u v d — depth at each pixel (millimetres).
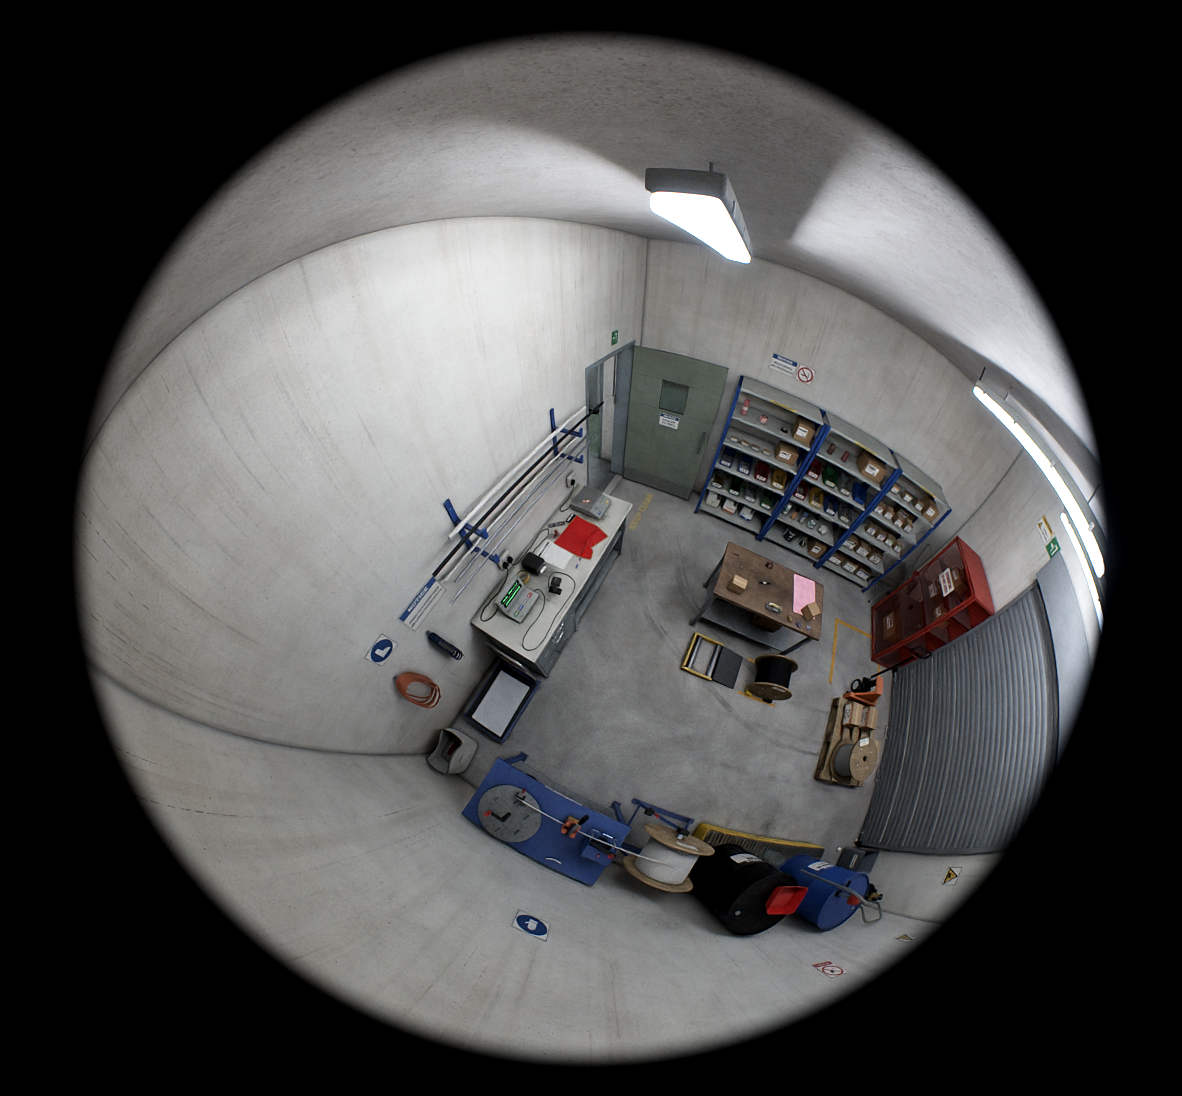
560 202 659
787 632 2777
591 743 2456
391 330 785
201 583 391
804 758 2129
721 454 3483
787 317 1926
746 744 2338
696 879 1295
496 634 2187
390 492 1166
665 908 1009
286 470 658
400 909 356
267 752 595
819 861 1038
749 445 3041
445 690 2217
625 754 2385
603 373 3586
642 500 4260
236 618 551
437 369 1091
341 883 298
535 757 2366
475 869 914
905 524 2291
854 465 2407
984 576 1232
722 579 2529
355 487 980
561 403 2176
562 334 1751
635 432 3775
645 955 462
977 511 1491
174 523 258
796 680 2673
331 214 173
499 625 2232
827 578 3432
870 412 2046
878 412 1976
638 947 535
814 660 2782
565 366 1980
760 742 2328
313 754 916
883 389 1769
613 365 3423
